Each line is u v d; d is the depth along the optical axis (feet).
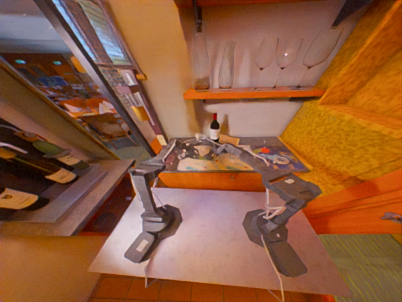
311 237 1.690
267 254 1.548
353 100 1.588
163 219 1.577
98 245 2.872
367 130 1.448
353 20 1.544
